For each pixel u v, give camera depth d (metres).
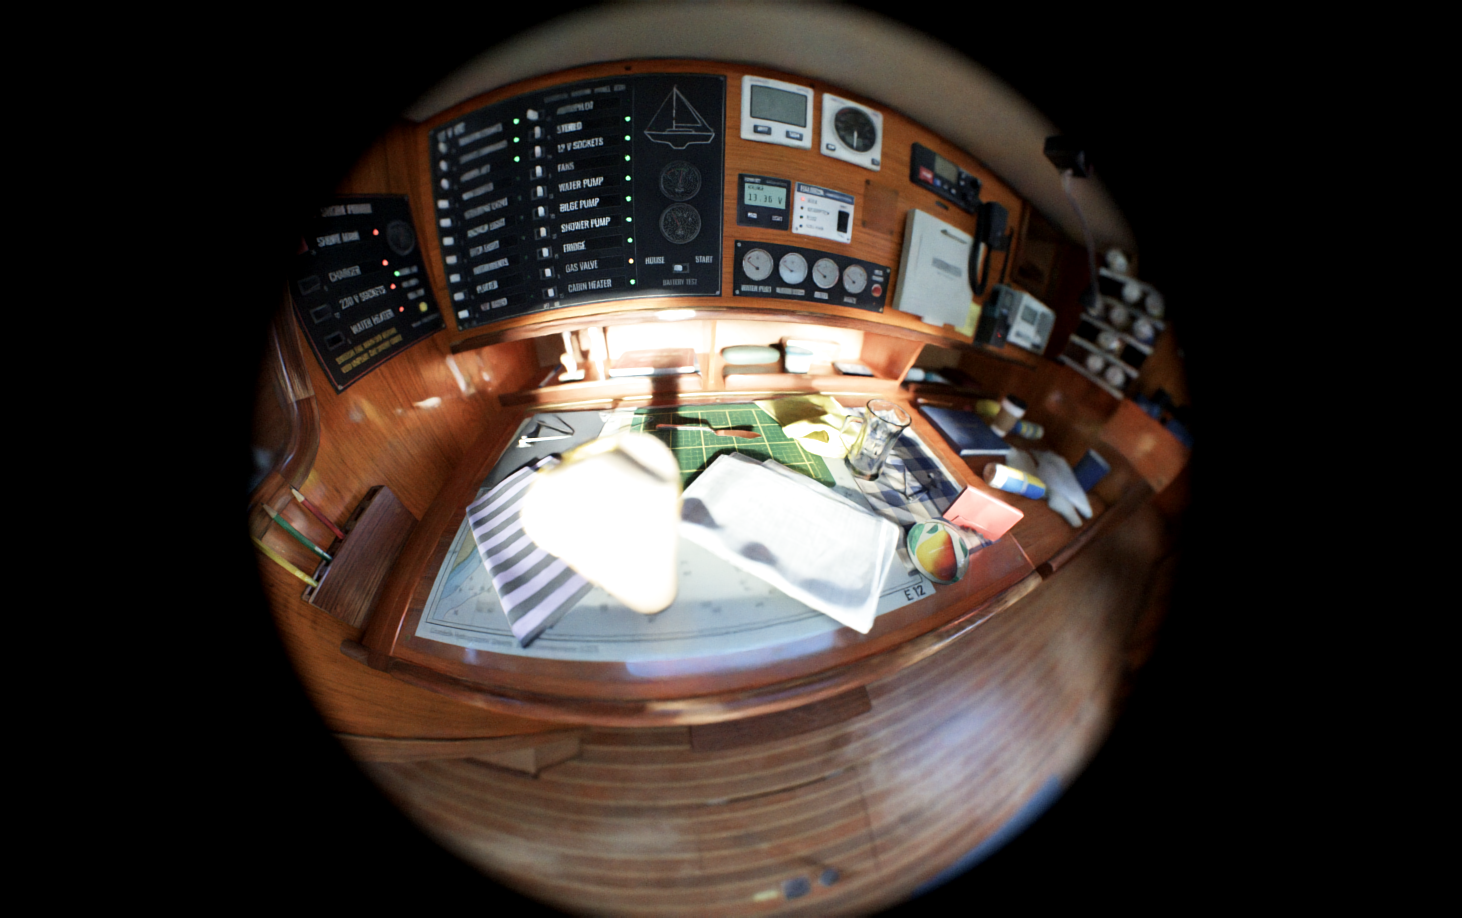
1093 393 0.337
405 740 0.114
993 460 0.417
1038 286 0.382
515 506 0.288
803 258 0.339
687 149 0.231
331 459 0.129
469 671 0.151
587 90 0.149
